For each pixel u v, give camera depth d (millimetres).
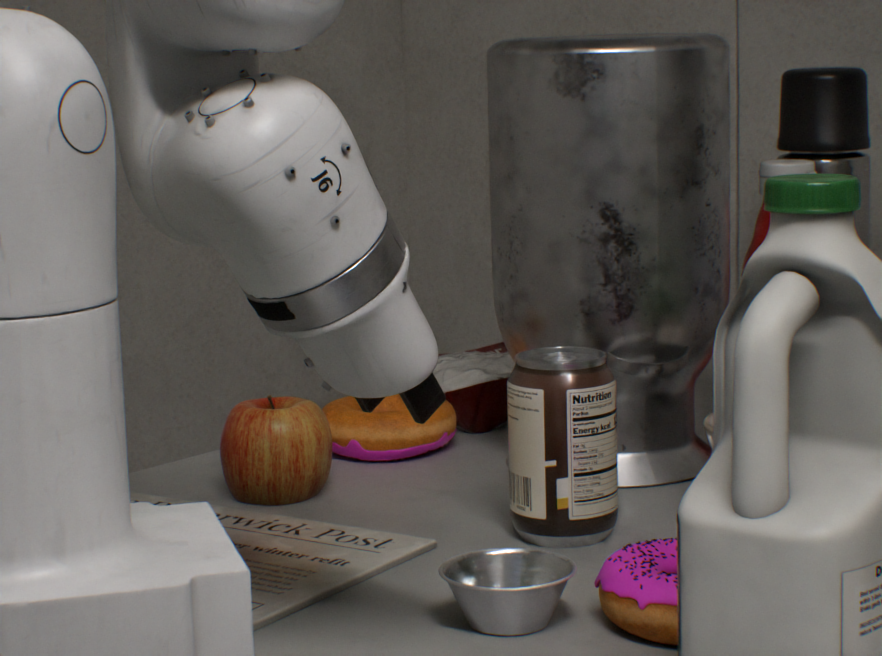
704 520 818
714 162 1246
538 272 1246
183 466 1360
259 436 1233
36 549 683
